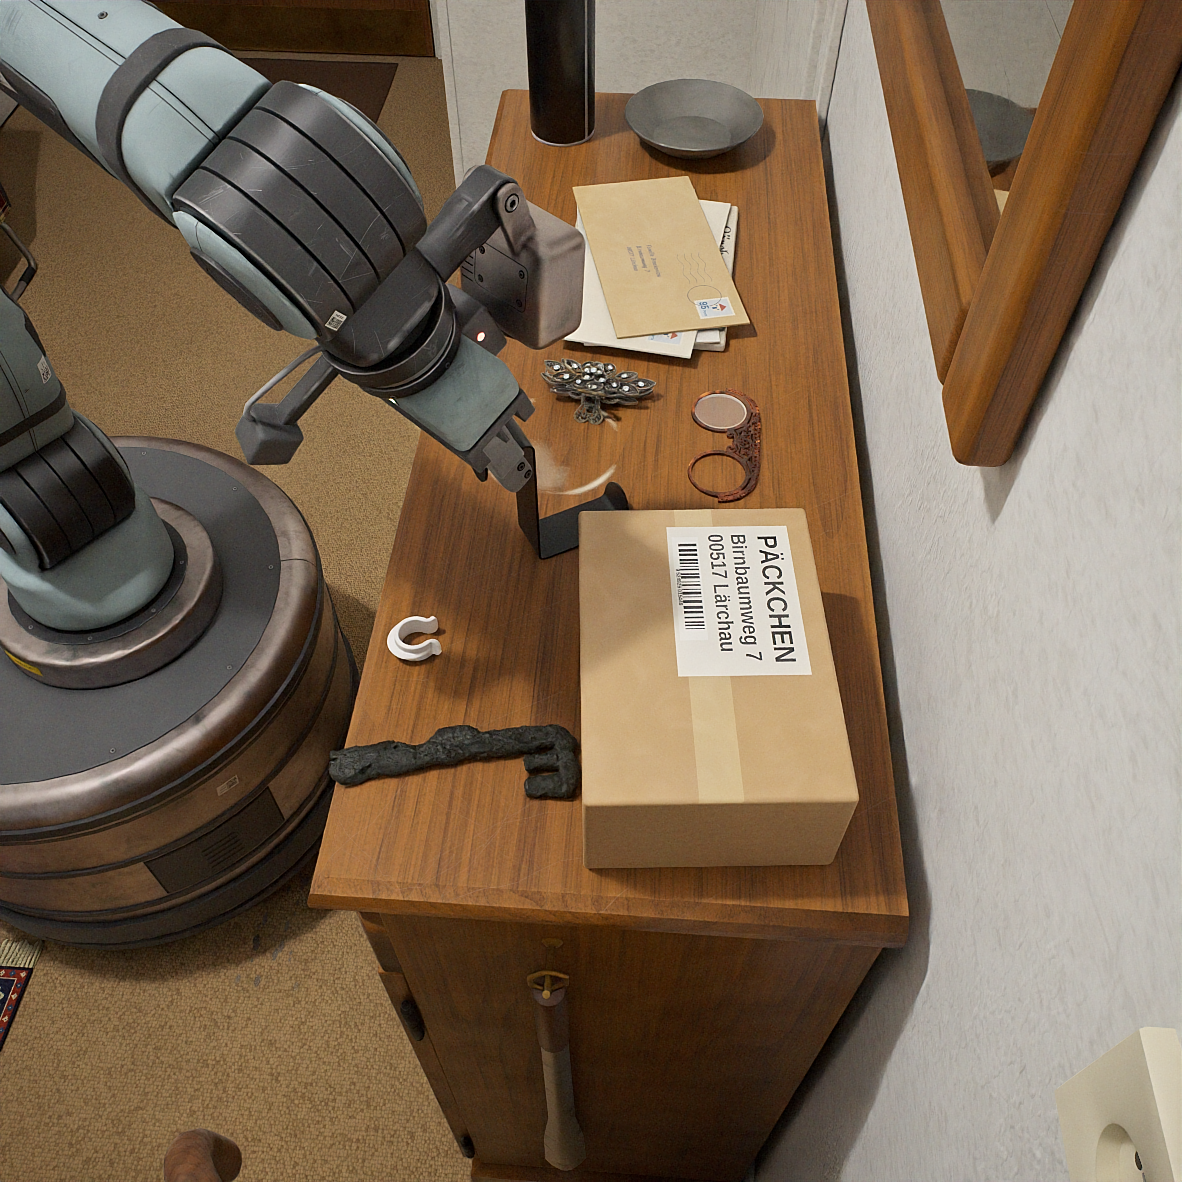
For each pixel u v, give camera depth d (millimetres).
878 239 851
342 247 439
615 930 644
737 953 660
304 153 425
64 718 1192
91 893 1281
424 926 661
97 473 1102
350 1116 1352
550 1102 901
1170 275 366
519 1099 998
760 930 591
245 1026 1419
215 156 435
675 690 578
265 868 1403
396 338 510
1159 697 358
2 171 2679
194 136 448
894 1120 659
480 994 759
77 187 2635
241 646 1252
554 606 714
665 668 587
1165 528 360
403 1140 1335
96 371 2218
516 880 597
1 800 1134
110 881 1266
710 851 584
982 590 547
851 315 948
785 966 672
